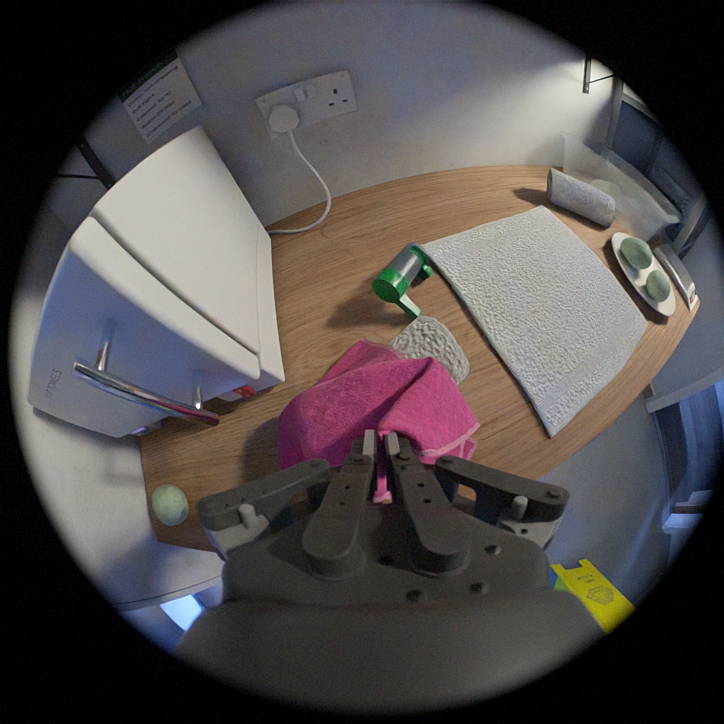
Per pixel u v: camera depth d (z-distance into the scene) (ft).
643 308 0.748
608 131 0.776
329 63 0.560
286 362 0.966
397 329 0.940
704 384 1.006
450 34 0.383
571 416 0.673
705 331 0.954
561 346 0.779
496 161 1.349
